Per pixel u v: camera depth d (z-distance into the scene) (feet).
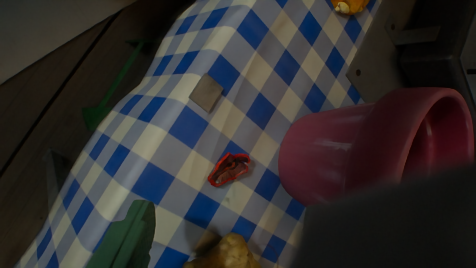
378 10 1.103
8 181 2.481
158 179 0.712
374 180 0.560
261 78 0.842
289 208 0.980
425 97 0.585
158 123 0.719
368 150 0.585
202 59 0.758
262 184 0.899
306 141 0.800
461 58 0.997
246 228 0.888
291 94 0.914
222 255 0.763
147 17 2.974
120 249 0.421
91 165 0.845
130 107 0.898
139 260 0.483
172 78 0.828
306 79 0.942
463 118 0.722
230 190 0.836
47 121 2.600
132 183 0.679
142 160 0.688
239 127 0.824
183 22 1.010
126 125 0.832
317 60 0.959
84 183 0.814
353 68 1.053
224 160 0.793
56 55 2.568
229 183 0.831
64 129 2.690
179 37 0.964
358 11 1.031
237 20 0.777
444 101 0.697
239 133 0.826
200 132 0.759
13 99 2.427
